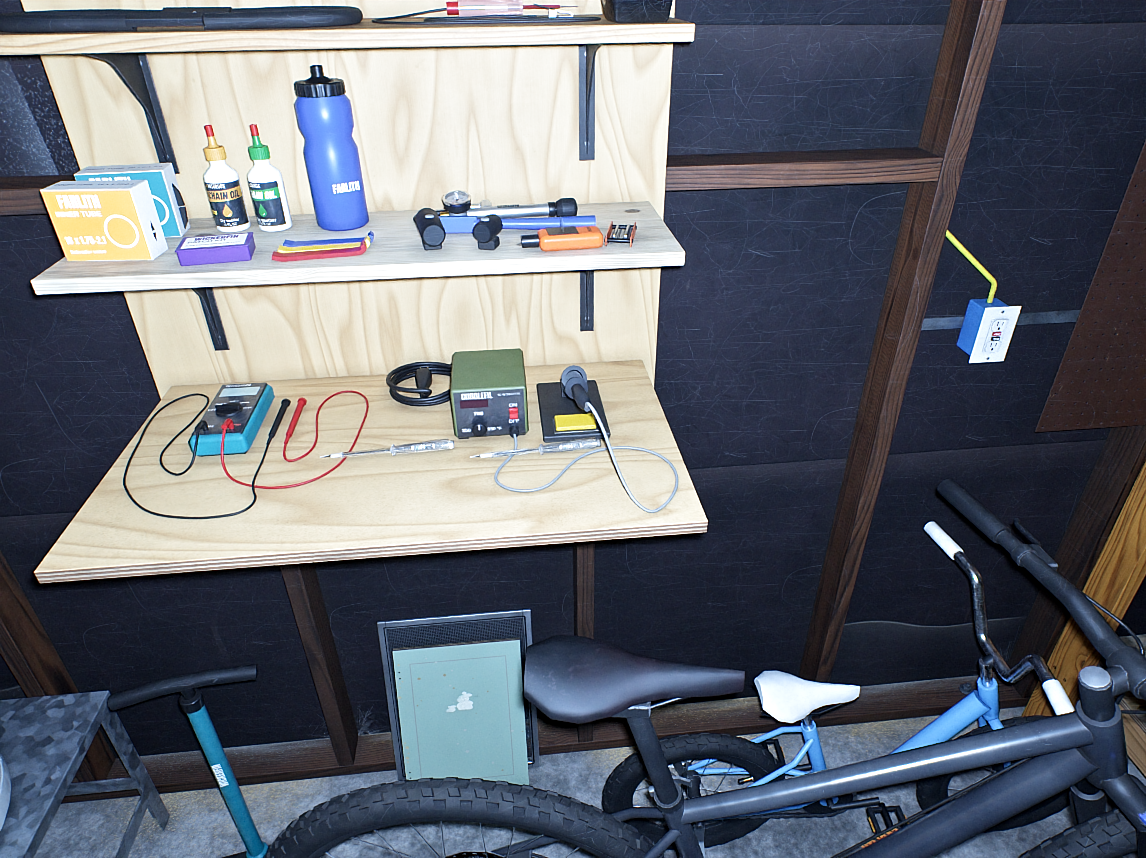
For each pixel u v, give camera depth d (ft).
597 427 3.626
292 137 3.523
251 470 3.418
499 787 3.590
